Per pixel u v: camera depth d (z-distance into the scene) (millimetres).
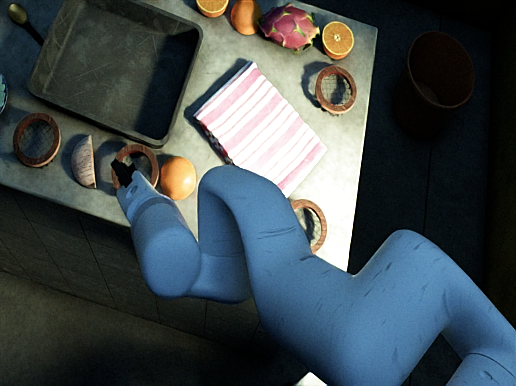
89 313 1822
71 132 1083
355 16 2337
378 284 478
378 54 2292
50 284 1784
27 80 1050
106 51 1144
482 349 481
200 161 1099
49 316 1802
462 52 2056
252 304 1372
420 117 2060
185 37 1162
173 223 667
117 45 1151
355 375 456
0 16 1142
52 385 1738
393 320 463
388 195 2098
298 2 1250
